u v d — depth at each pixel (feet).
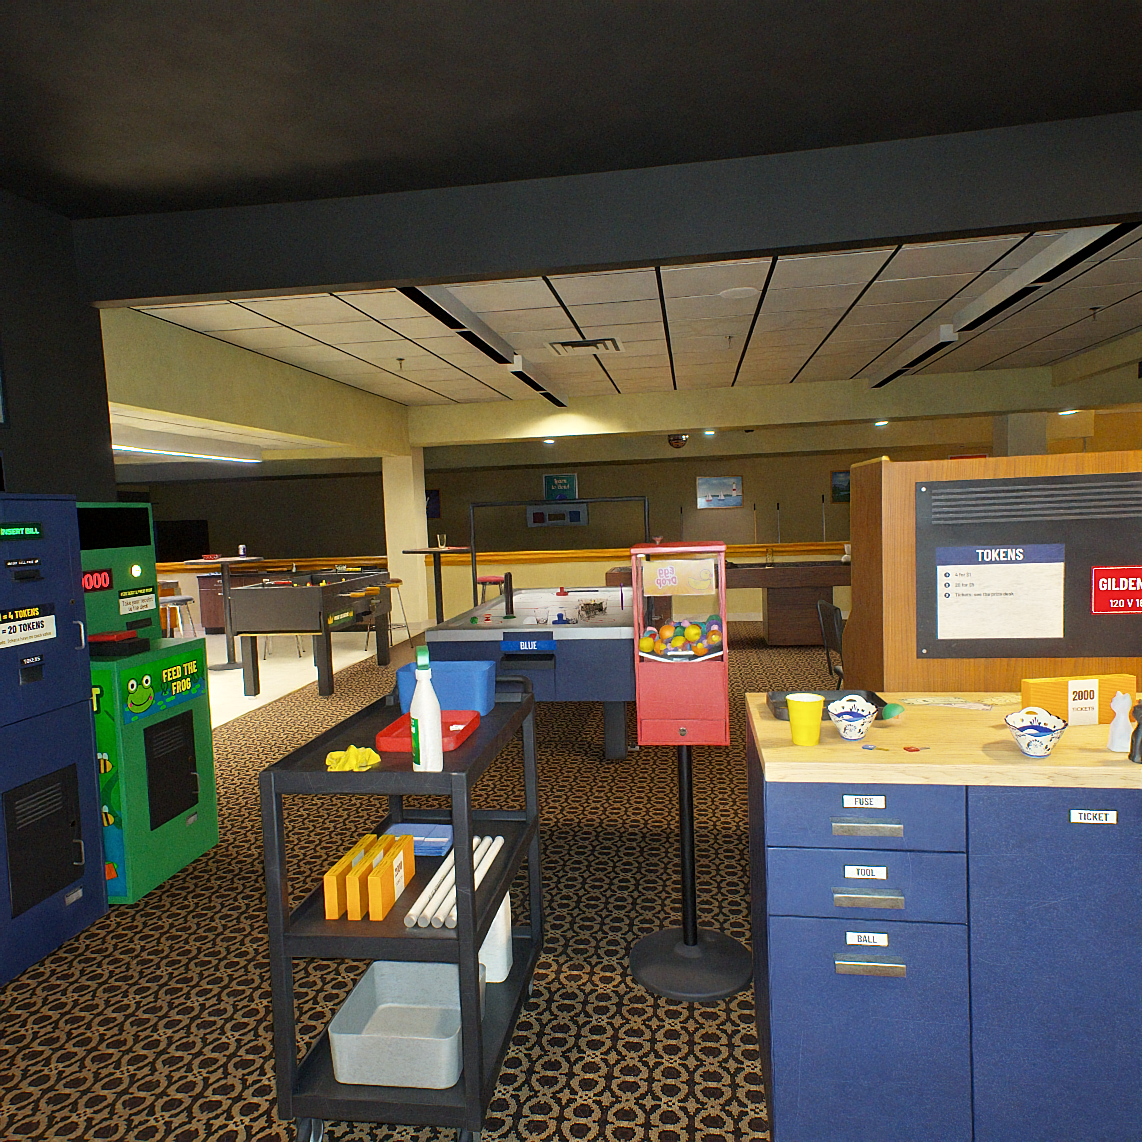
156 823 10.440
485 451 46.614
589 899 9.726
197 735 11.328
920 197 10.360
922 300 17.628
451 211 11.224
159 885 10.635
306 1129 5.922
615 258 10.958
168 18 7.366
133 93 8.596
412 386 26.257
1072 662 6.887
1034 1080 5.232
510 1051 7.088
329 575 25.041
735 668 22.906
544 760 15.151
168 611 24.126
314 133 9.544
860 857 5.272
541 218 11.056
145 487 55.099
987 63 8.665
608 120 9.471
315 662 25.185
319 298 15.454
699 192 10.735
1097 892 5.083
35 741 8.832
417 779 5.518
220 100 8.765
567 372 24.701
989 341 22.660
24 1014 8.006
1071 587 6.830
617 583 25.921
